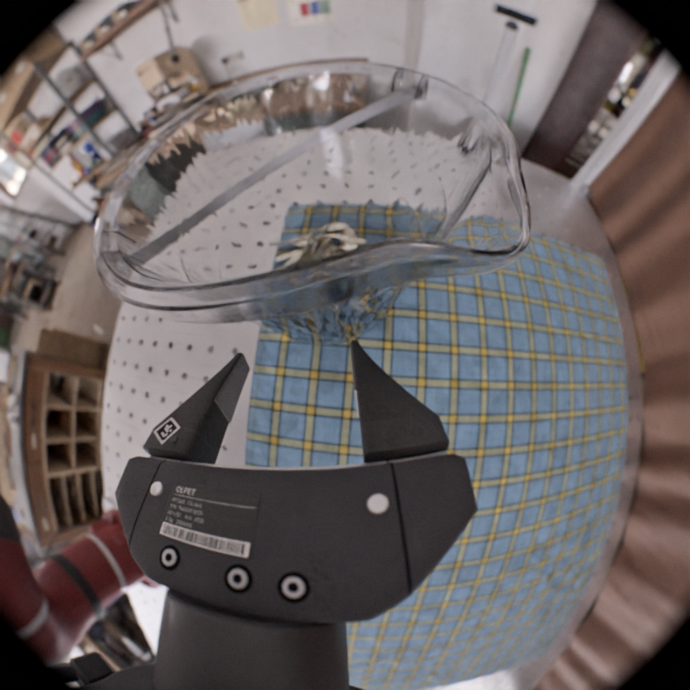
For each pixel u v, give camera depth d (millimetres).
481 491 266
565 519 229
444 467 59
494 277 337
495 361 307
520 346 309
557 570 198
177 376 335
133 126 804
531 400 289
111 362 354
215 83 720
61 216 1659
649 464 190
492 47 249
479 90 442
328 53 627
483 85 414
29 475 339
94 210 1214
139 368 344
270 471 64
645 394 248
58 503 512
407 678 153
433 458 63
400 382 311
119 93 480
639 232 234
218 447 96
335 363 323
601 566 168
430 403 302
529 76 378
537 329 313
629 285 307
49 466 523
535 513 244
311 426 306
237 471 63
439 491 53
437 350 317
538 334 311
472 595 216
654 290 222
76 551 118
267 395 319
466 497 50
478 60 321
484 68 344
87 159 858
